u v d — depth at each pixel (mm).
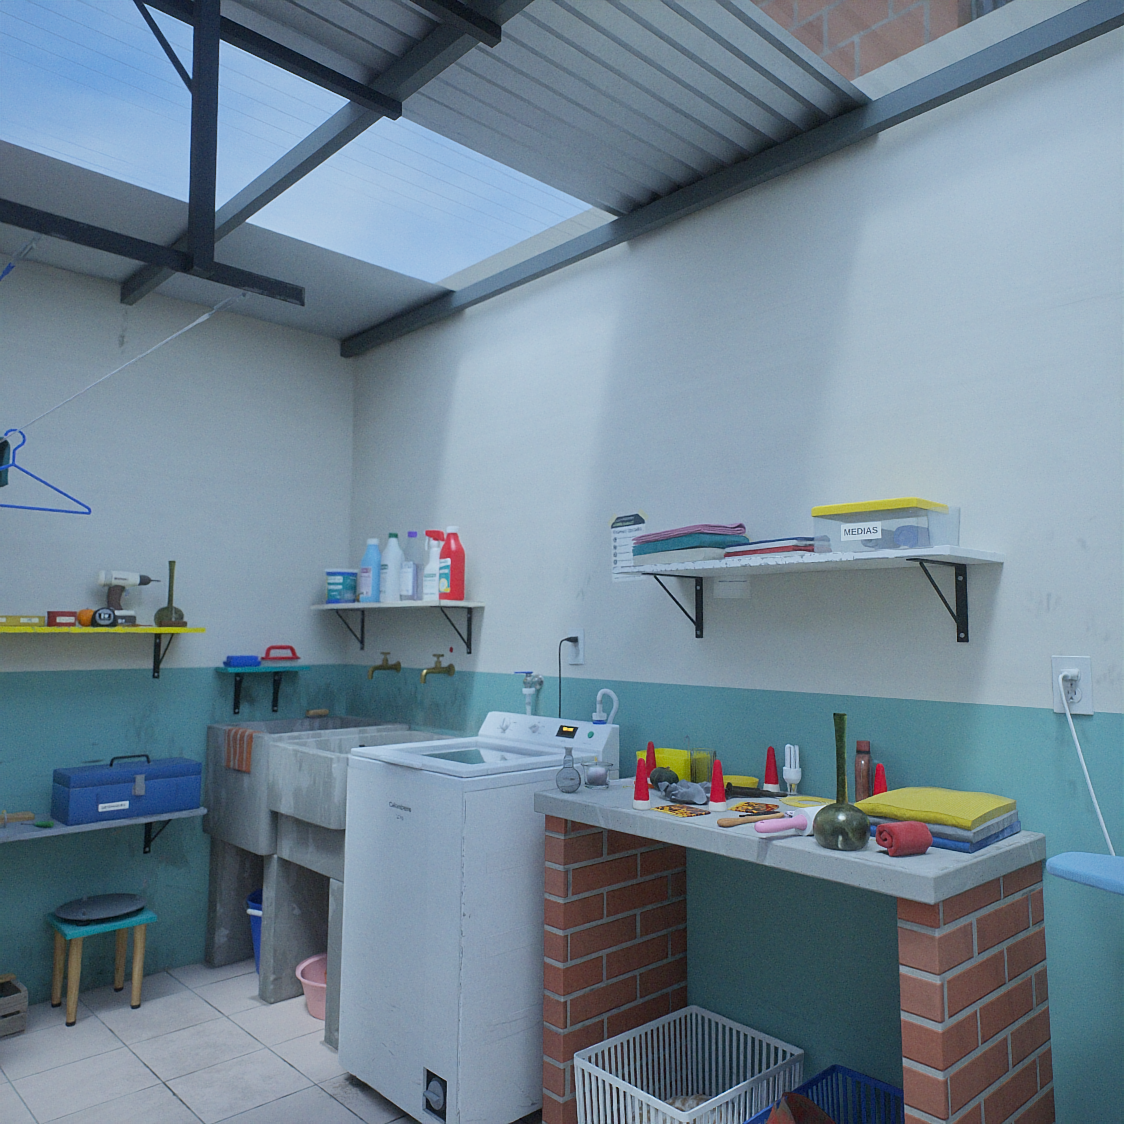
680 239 2662
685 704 2542
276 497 3739
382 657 3708
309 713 3728
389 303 3534
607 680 2769
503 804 2283
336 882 2788
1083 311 1860
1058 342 1890
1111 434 1808
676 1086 2426
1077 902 1805
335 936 2771
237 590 3607
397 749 2638
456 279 3484
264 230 2891
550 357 3054
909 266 2137
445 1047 2199
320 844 2873
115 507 3317
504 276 3152
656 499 2667
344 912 2575
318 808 2818
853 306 2236
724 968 2397
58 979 3049
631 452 2753
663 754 2515
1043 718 1866
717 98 2158
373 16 1888
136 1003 3025
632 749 2677
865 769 2039
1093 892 1786
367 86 2012
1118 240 1823
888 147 2197
